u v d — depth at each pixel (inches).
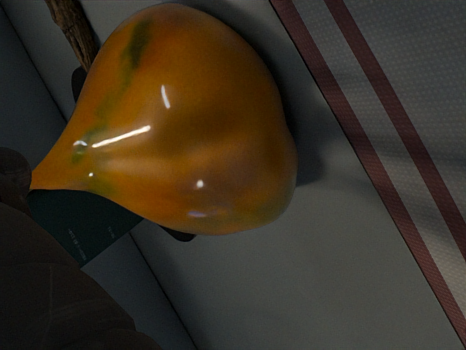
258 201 4.41
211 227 4.63
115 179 4.81
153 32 4.92
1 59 15.63
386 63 3.44
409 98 3.39
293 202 5.87
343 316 6.03
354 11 3.50
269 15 4.71
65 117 15.65
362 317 5.64
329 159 4.87
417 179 3.67
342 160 4.69
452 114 3.12
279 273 7.14
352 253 5.23
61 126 15.72
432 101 3.22
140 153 4.59
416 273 4.43
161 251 13.04
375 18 3.36
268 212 4.55
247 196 4.35
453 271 3.75
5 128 15.05
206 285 10.84
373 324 5.49
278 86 5.09
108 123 4.81
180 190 4.44
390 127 3.69
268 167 4.36
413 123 3.45
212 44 4.59
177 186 4.44
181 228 4.83
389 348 5.41
